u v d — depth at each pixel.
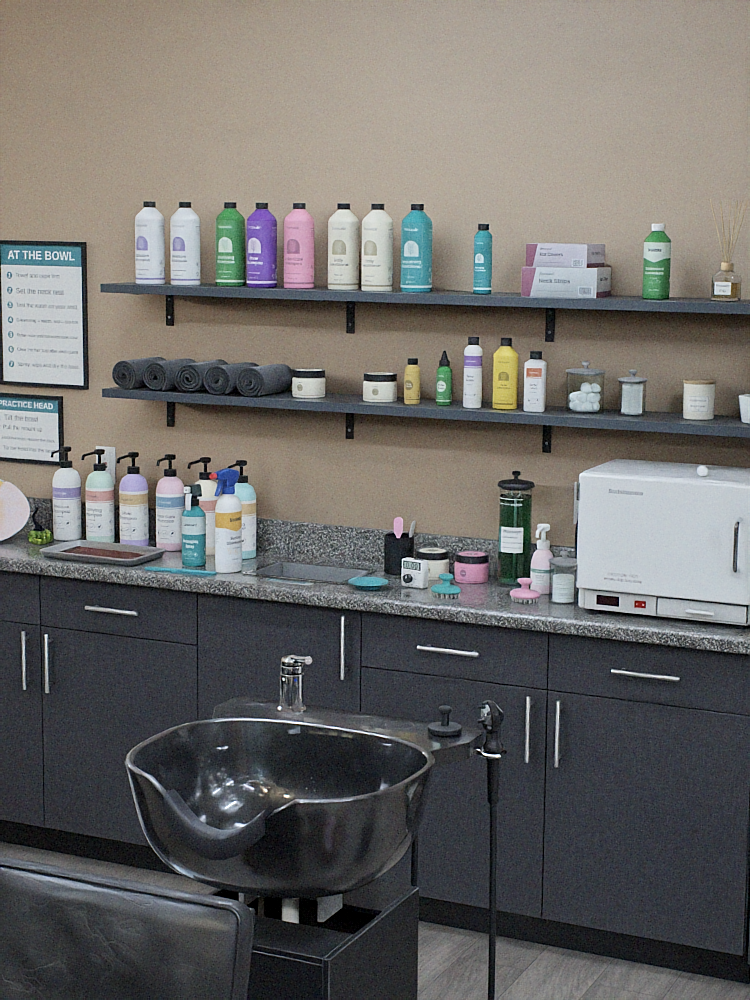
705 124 4.638
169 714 5.102
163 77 5.291
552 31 4.774
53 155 5.491
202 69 5.233
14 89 5.517
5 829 5.507
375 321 5.111
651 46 4.669
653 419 4.617
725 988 4.533
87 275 5.500
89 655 5.191
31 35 5.464
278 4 5.101
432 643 4.718
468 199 4.941
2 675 5.334
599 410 4.813
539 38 4.792
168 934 2.721
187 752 3.440
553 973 4.609
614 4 4.694
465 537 5.072
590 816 4.597
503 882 4.728
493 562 5.036
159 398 5.181
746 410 4.542
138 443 5.507
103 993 2.770
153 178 5.353
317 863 3.053
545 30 4.782
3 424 5.704
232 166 5.236
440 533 5.118
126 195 5.401
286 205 5.179
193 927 2.709
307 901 3.401
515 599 4.707
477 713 4.691
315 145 5.114
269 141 5.174
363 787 3.407
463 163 4.932
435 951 4.736
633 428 4.592
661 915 4.552
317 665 4.875
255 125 5.185
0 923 2.859
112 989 2.762
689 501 4.407
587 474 4.512
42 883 2.835
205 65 5.227
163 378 5.181
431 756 3.265
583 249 4.634
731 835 4.444
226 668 4.999
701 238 4.683
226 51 5.191
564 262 4.664
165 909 2.735
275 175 5.181
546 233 4.859
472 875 4.764
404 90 4.976
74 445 5.608
